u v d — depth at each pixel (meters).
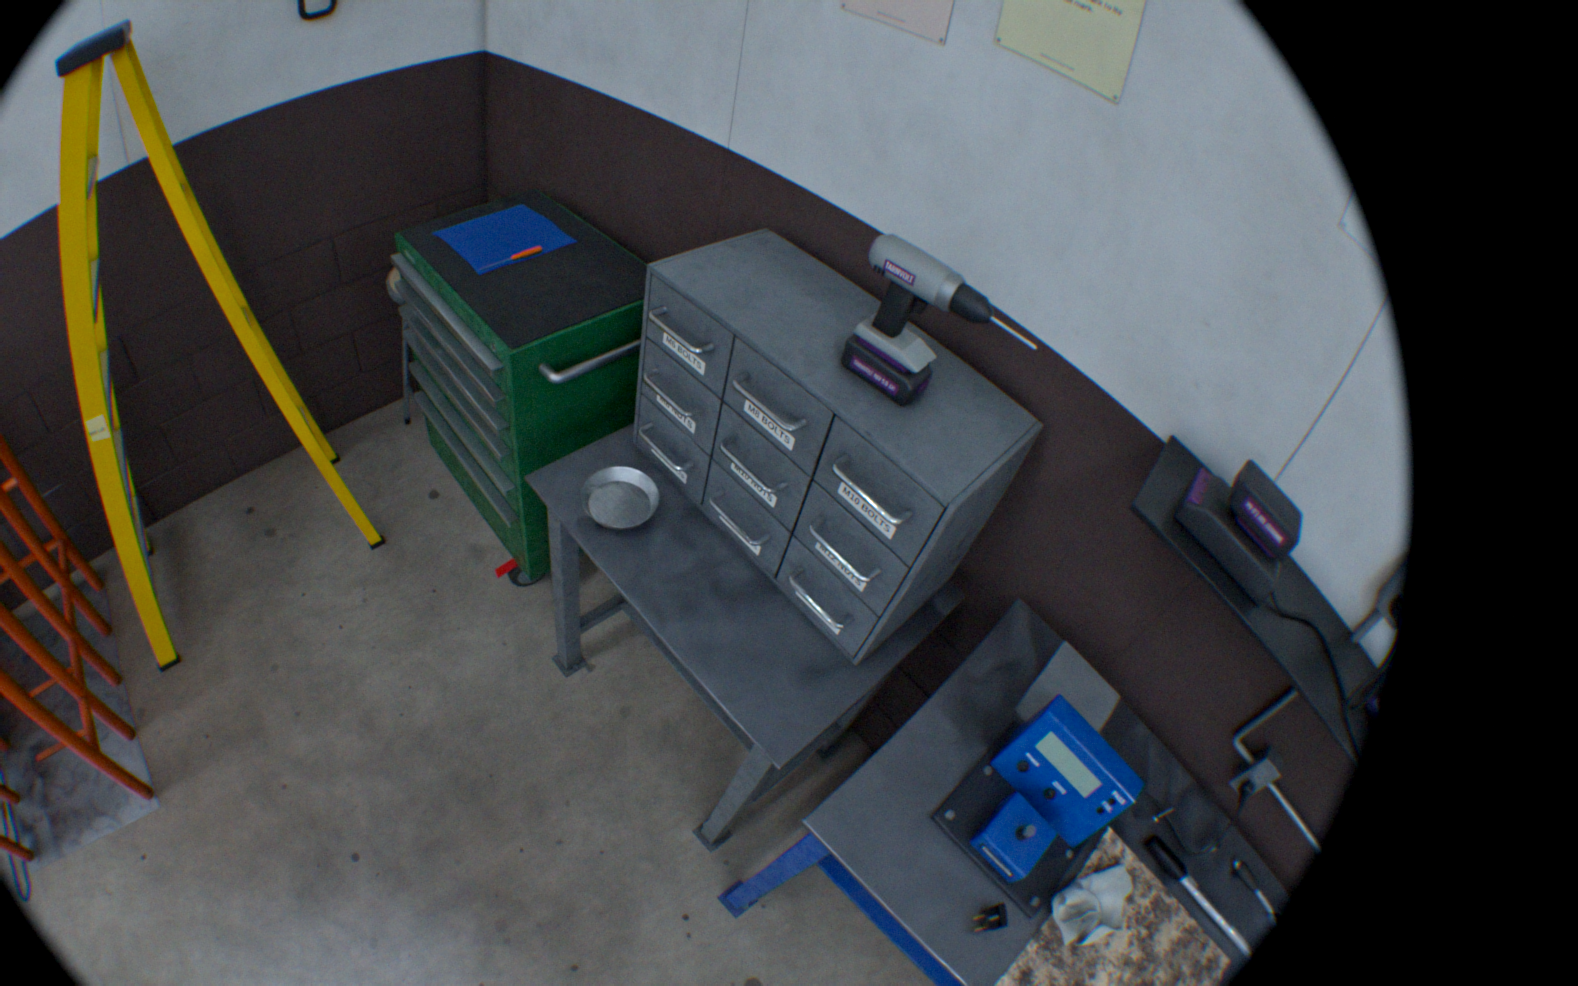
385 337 2.447
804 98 1.118
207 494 2.283
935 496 0.869
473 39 1.851
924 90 0.917
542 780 1.758
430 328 1.672
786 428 1.008
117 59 0.829
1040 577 1.156
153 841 1.406
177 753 1.615
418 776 1.720
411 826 1.620
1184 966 0.647
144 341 1.738
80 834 1.328
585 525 1.341
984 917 0.759
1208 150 0.582
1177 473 0.764
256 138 1.609
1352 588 0.575
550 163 1.910
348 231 2.056
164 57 1.217
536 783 1.750
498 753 1.797
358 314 2.299
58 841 1.280
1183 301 0.723
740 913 1.536
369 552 2.197
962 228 0.999
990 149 0.881
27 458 1.578
